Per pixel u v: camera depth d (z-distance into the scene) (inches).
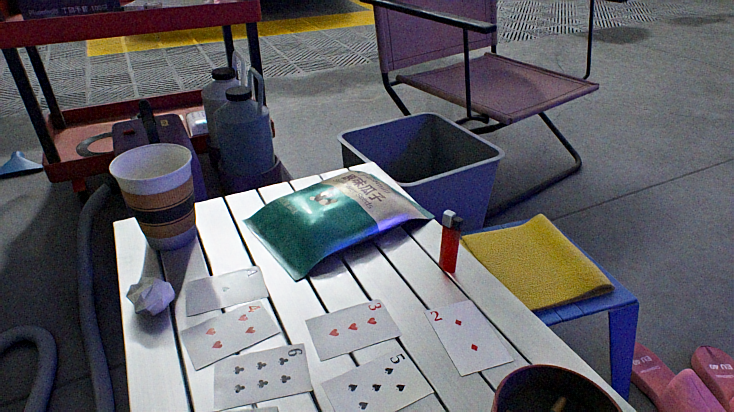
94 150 58.66
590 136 73.23
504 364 18.09
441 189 38.14
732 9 150.93
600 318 42.25
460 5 64.85
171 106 70.23
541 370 16.50
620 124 77.00
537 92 56.97
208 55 108.01
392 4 50.83
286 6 152.34
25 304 43.38
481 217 43.08
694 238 51.97
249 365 17.98
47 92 60.97
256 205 27.04
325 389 17.13
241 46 113.74
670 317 42.38
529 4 156.37
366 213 24.17
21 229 52.84
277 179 47.00
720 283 46.06
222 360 18.16
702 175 63.40
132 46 113.43
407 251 23.68
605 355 38.90
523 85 59.57
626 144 70.99
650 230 53.15
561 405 16.20
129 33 49.02
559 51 111.29
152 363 18.06
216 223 25.58
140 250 23.66
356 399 16.80
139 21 48.90
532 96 55.93
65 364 37.96
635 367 36.62
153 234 22.87
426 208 38.43
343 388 17.17
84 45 114.23
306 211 23.77
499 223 54.15
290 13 143.98
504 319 19.97
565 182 61.75
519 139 72.26
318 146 70.04
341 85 91.62
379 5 52.39
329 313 20.18
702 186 61.06
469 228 43.03
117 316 42.21
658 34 124.64
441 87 57.56
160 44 115.05
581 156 67.76
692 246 50.80
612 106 83.34
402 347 19.04
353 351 18.57
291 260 22.85
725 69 100.69
